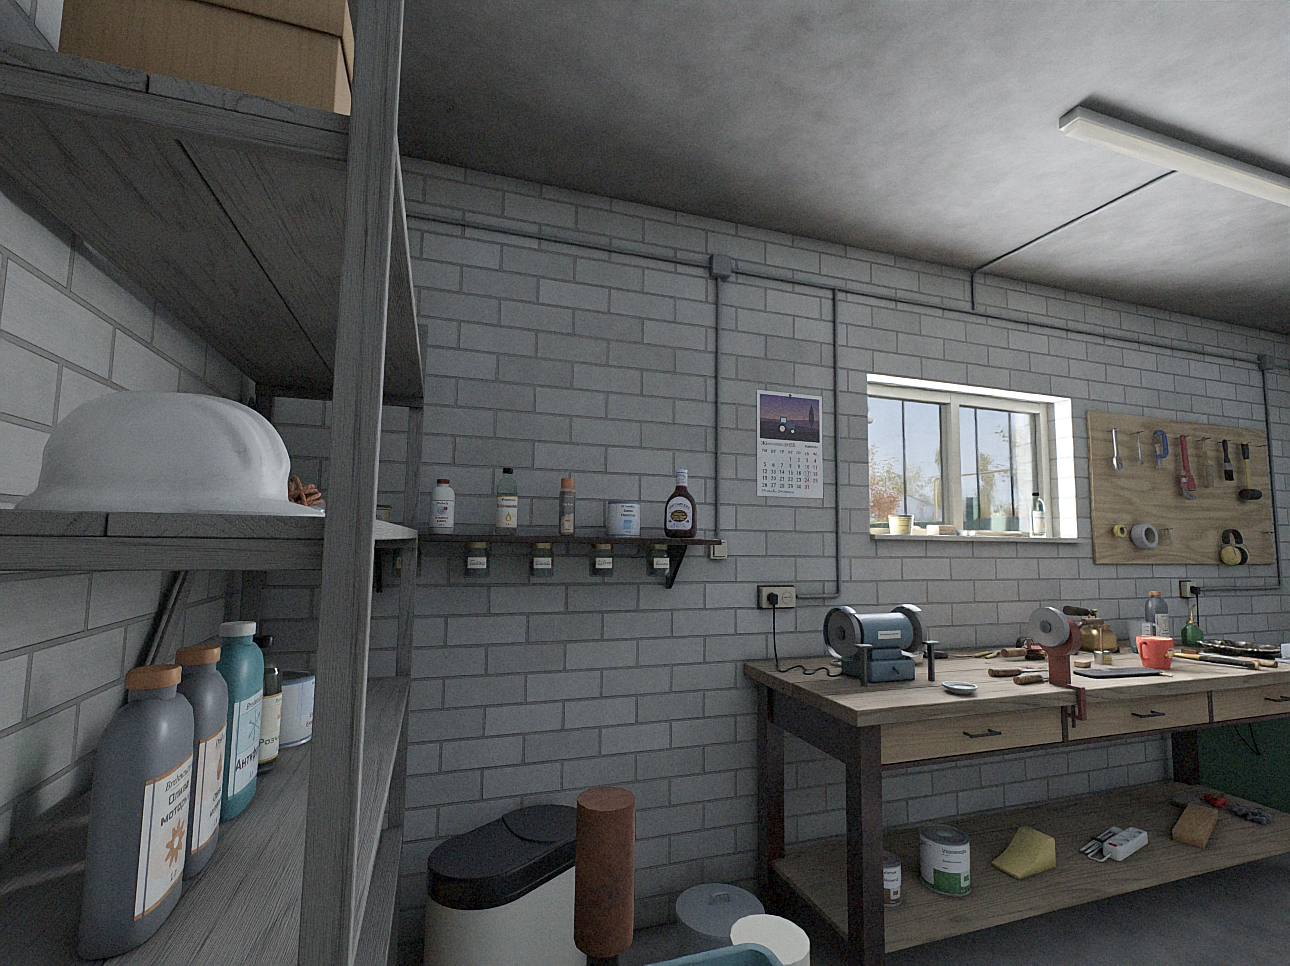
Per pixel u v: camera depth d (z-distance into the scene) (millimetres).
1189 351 3287
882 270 2645
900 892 1877
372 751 1077
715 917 1639
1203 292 3012
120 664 1038
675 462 2254
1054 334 2960
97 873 544
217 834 738
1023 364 2875
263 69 692
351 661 541
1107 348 3076
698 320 2333
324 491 1866
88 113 533
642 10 1454
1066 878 2028
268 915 609
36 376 792
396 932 1615
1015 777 2660
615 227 2251
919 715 1705
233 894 644
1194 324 3320
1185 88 1676
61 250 831
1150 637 2343
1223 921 2168
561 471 2112
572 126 1867
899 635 2027
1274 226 2386
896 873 1870
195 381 1295
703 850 2169
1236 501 3287
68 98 526
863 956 1633
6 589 755
